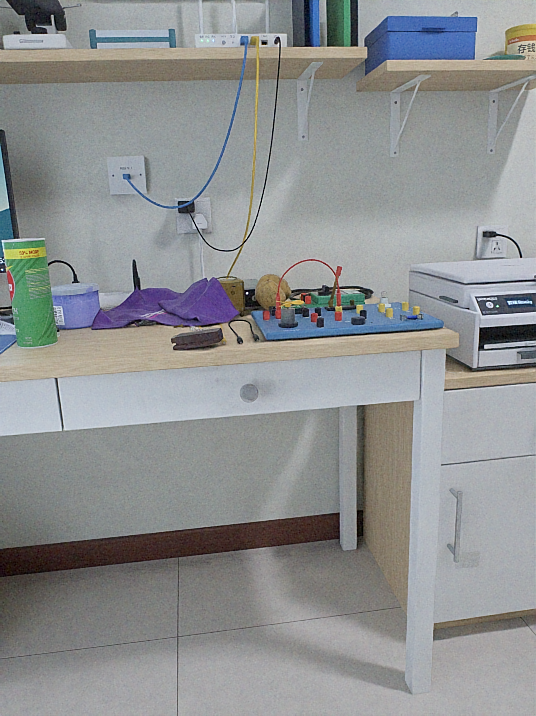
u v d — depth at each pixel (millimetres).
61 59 1113
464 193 1495
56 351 929
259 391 938
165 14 1295
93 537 1588
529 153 1492
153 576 1545
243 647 1280
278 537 1655
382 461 1453
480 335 1180
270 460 1605
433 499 1028
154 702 1143
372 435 1521
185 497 1596
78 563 1588
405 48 1201
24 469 1512
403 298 1542
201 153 1380
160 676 1208
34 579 1550
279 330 940
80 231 1386
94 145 1343
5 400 884
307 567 1557
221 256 1447
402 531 1342
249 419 1566
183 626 1353
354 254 1494
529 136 1481
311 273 1490
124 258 1416
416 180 1469
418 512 1033
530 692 1127
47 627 1365
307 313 1041
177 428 1543
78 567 1591
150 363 880
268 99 1371
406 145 1443
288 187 1429
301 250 1472
